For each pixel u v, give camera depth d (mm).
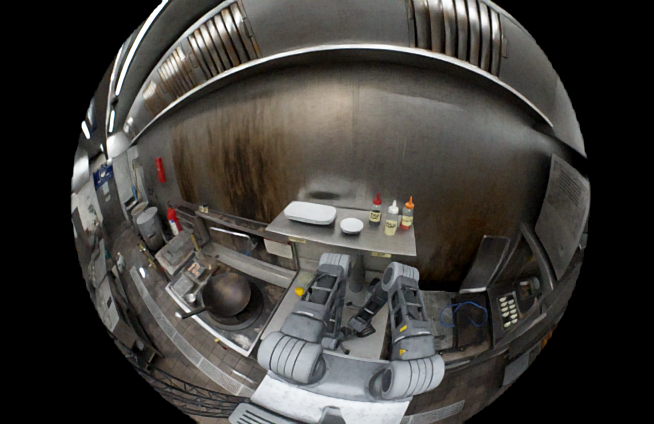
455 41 301
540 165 420
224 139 946
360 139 754
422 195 778
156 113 833
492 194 646
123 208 2144
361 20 350
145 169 1624
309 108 750
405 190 793
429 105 599
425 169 724
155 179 1545
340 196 899
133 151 1726
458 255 843
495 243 670
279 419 130
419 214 821
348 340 728
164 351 577
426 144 677
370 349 667
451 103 559
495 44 169
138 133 1121
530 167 474
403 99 625
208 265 1186
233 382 711
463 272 879
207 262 1213
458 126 592
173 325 1024
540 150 386
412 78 568
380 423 125
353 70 622
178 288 892
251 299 928
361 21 355
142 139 1383
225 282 1024
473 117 544
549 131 208
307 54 500
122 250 1609
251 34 420
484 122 529
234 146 944
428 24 292
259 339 730
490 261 703
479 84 432
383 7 276
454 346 521
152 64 405
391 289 488
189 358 733
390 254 629
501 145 531
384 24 344
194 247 1206
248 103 807
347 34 417
